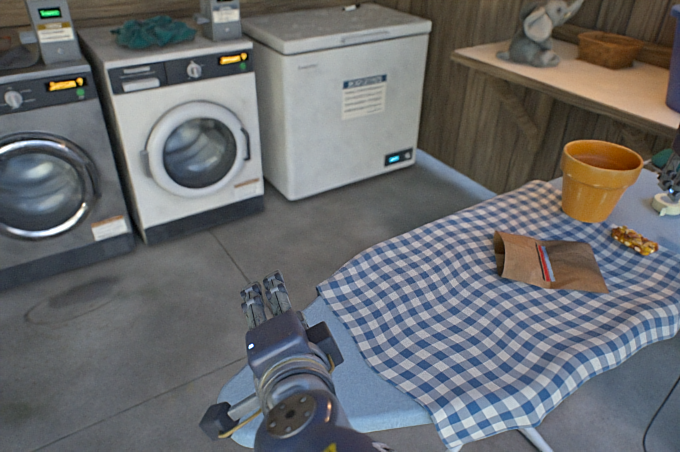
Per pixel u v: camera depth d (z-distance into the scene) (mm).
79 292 2129
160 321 1997
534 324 784
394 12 2779
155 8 2475
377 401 665
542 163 2433
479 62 1894
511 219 1029
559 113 2278
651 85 1689
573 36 2098
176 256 2341
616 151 1026
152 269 2261
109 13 2379
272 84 2458
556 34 2159
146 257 2332
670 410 1695
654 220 1036
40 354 1850
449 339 755
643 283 869
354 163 2810
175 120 2109
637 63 1896
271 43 2339
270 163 2770
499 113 2570
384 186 2909
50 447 1550
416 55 2682
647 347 1925
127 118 2046
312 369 420
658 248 928
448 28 2688
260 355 436
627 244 950
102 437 1581
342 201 2766
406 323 782
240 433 626
